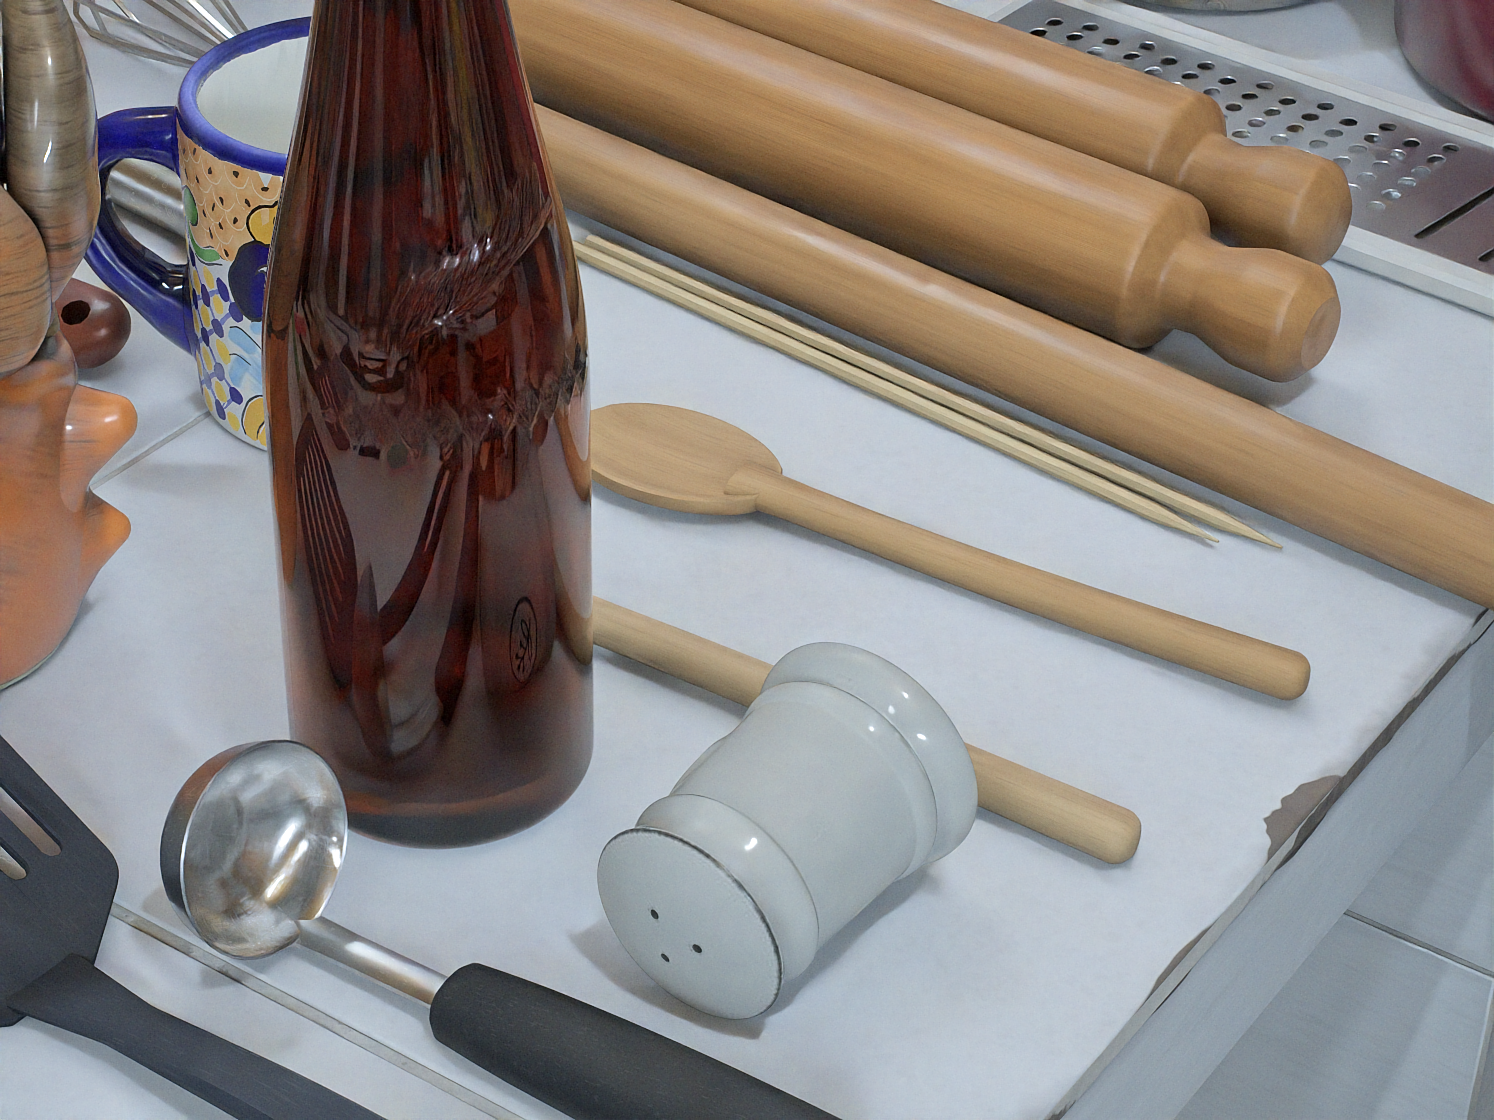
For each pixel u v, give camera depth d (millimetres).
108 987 726
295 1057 719
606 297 988
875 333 955
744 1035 727
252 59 917
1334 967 1127
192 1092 696
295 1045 722
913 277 948
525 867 773
